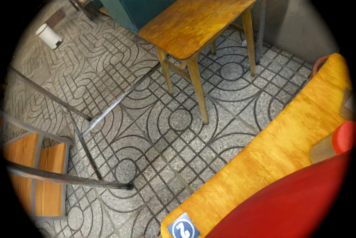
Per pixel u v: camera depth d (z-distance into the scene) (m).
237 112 0.759
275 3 0.655
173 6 0.541
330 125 0.193
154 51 1.117
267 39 0.857
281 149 0.202
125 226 0.684
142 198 0.718
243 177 0.202
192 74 0.517
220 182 0.208
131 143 0.857
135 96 0.990
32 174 0.327
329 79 0.217
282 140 0.206
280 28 0.738
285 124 0.213
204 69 0.922
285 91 0.730
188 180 0.695
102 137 0.932
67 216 0.780
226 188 0.203
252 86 0.791
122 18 1.113
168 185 0.710
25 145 0.747
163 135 0.821
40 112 1.252
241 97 0.784
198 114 0.813
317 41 0.621
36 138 0.751
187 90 0.895
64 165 0.877
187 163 0.727
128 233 0.667
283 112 0.220
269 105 0.726
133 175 0.777
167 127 0.834
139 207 0.704
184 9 0.513
